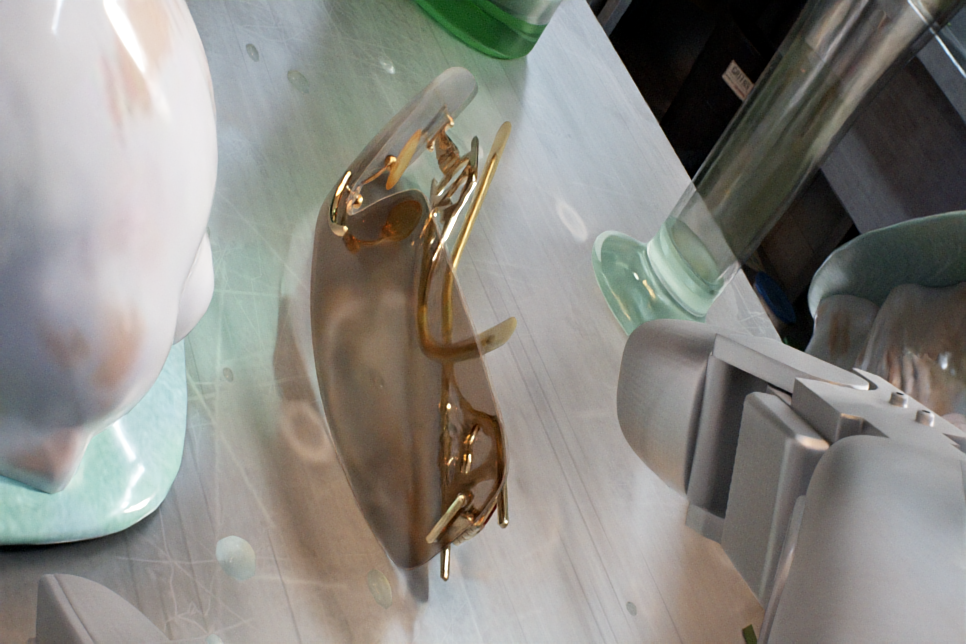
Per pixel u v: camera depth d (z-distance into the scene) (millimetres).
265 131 322
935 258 348
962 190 2091
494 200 396
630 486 343
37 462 186
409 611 246
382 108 380
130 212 175
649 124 571
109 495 200
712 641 322
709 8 3138
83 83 163
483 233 376
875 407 151
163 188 179
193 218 189
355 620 234
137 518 204
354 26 404
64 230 168
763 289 2493
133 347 183
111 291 176
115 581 198
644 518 337
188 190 185
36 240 166
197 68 189
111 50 166
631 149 528
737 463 165
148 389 196
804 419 154
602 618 293
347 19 404
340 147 346
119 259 176
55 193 165
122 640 121
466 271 353
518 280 373
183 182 183
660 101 3412
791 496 145
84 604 127
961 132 2101
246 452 241
